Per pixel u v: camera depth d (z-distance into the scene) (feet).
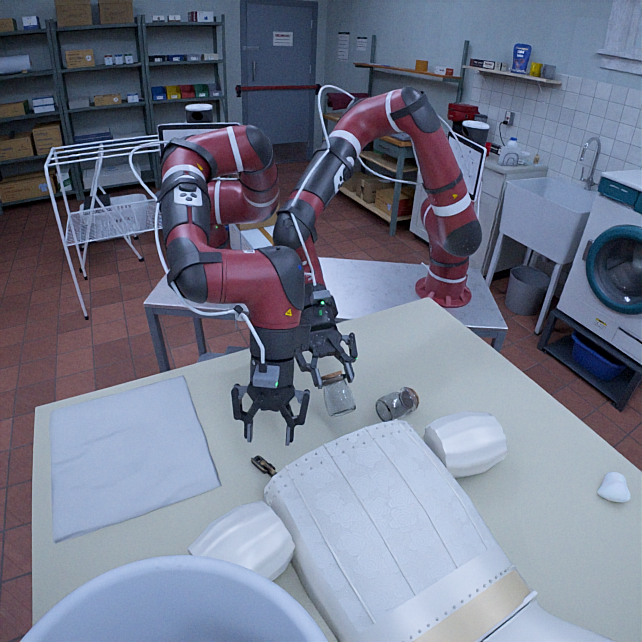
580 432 2.812
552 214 7.468
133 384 2.994
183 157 2.683
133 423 2.688
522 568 1.993
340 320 4.447
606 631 1.687
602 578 1.917
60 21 10.803
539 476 2.499
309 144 18.744
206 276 1.948
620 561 1.990
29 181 12.630
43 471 2.288
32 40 11.595
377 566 1.754
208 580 1.182
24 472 5.060
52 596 1.705
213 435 2.668
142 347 7.508
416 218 11.716
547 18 8.188
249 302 2.112
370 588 1.697
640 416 6.586
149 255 10.550
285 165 18.259
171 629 1.323
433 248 4.624
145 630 1.255
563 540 2.121
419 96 3.044
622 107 7.349
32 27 10.574
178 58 13.243
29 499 4.741
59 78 11.584
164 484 2.328
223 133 2.843
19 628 3.502
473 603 1.665
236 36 14.873
